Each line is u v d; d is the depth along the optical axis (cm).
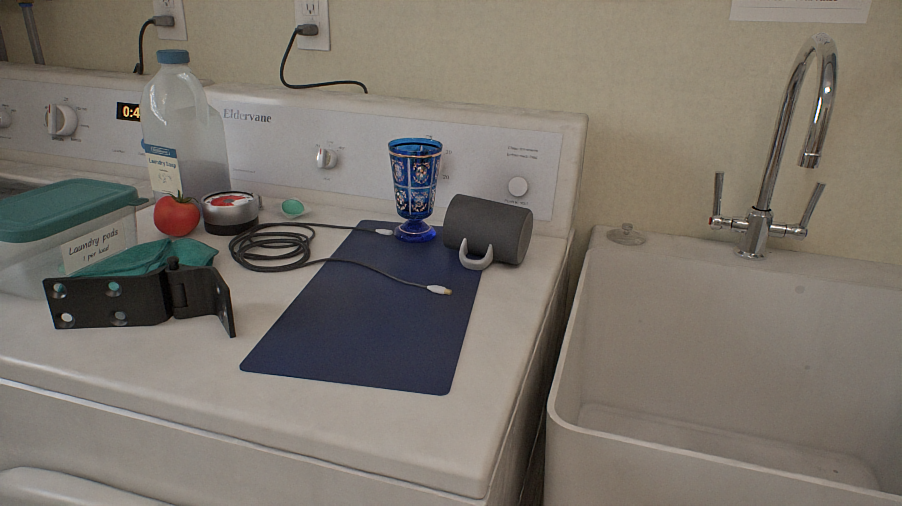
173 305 68.5
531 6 103.2
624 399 111.8
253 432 54.9
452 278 80.6
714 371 105.1
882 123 95.3
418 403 57.0
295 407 55.9
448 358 63.6
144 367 60.7
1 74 120.6
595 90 105.5
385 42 112.8
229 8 119.1
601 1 99.9
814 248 105.3
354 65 116.3
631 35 100.6
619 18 100.1
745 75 98.1
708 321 102.5
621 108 105.5
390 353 64.0
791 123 93.3
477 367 62.7
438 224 98.8
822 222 103.3
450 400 57.6
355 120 102.0
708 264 99.4
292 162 106.0
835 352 98.3
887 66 92.2
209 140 94.4
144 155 113.9
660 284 102.7
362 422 54.3
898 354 95.6
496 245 82.1
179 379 59.1
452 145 98.1
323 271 81.2
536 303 75.6
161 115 90.2
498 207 83.2
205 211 90.7
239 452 56.8
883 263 101.7
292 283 78.2
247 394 57.4
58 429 63.7
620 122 106.4
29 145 120.7
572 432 61.3
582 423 109.3
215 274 66.5
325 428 53.5
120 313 70.0
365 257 85.7
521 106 110.2
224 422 55.5
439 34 109.4
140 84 112.6
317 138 104.2
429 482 51.1
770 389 103.4
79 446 63.8
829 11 91.5
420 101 103.8
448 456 50.8
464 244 83.3
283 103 105.3
